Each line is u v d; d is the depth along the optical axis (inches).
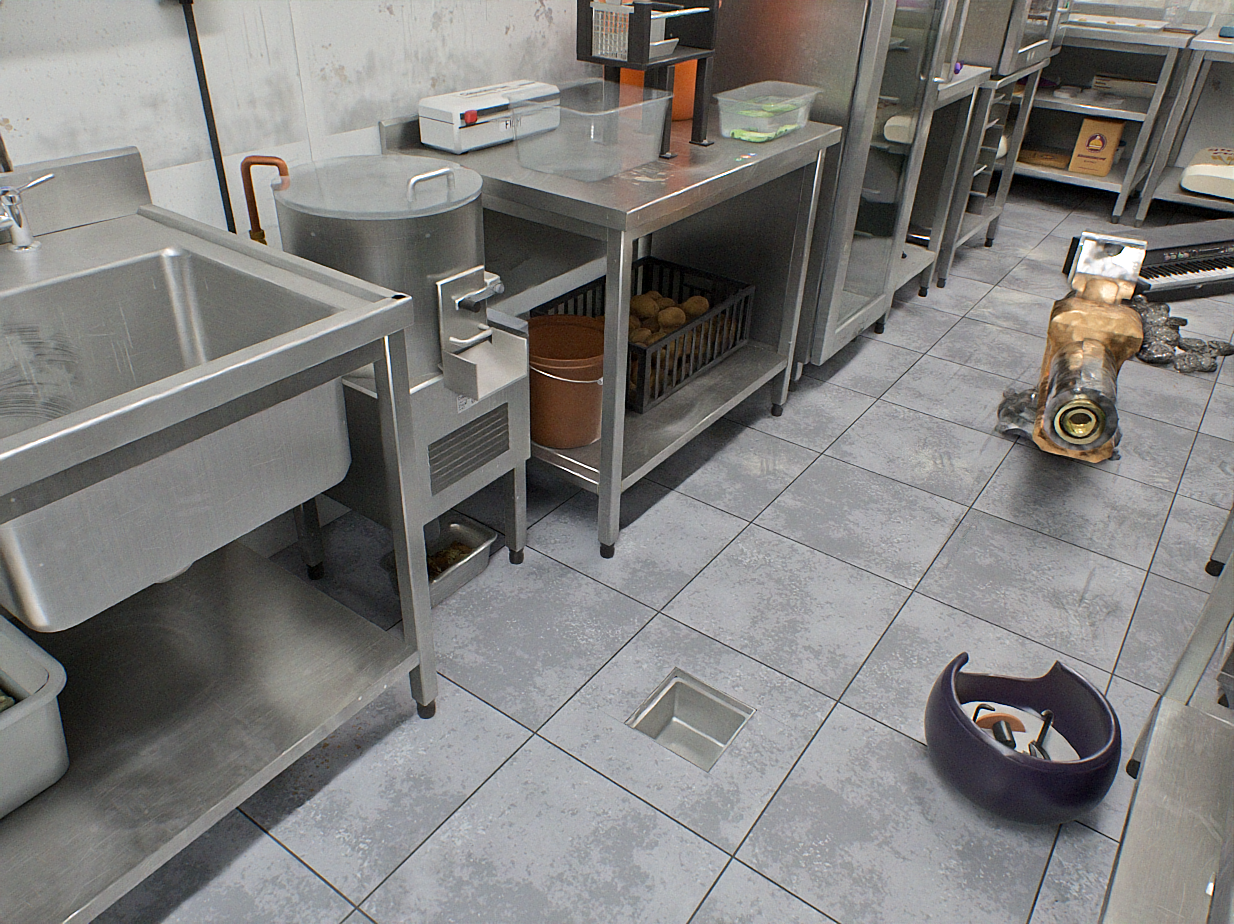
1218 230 167.66
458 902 59.87
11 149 59.39
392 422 57.74
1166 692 66.14
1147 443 114.69
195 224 63.61
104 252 59.65
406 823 64.63
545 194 74.24
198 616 70.20
